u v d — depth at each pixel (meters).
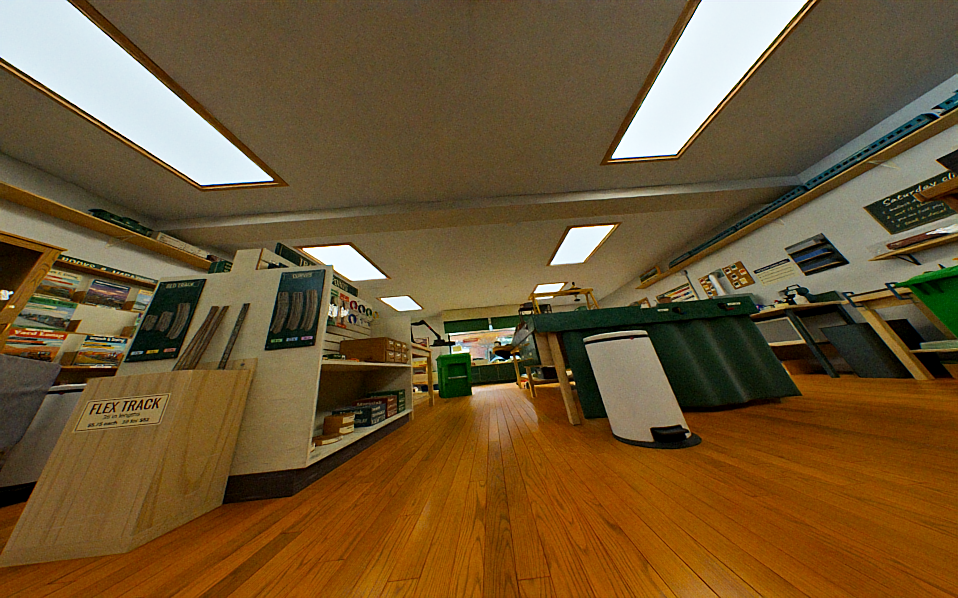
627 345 1.134
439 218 2.588
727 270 3.520
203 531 0.667
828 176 2.308
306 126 1.678
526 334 1.946
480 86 1.539
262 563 0.522
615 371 1.123
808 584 0.367
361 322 2.161
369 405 1.611
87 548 0.607
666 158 2.226
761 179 2.632
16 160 1.708
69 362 1.612
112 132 1.590
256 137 1.719
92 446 0.698
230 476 0.854
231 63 1.322
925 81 1.773
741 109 1.852
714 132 2.027
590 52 1.421
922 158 1.917
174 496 0.705
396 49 1.328
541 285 5.533
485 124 1.781
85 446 0.698
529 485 0.750
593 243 3.763
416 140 1.852
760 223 2.957
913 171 1.964
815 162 2.484
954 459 0.670
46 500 0.647
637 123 1.882
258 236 2.601
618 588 0.389
